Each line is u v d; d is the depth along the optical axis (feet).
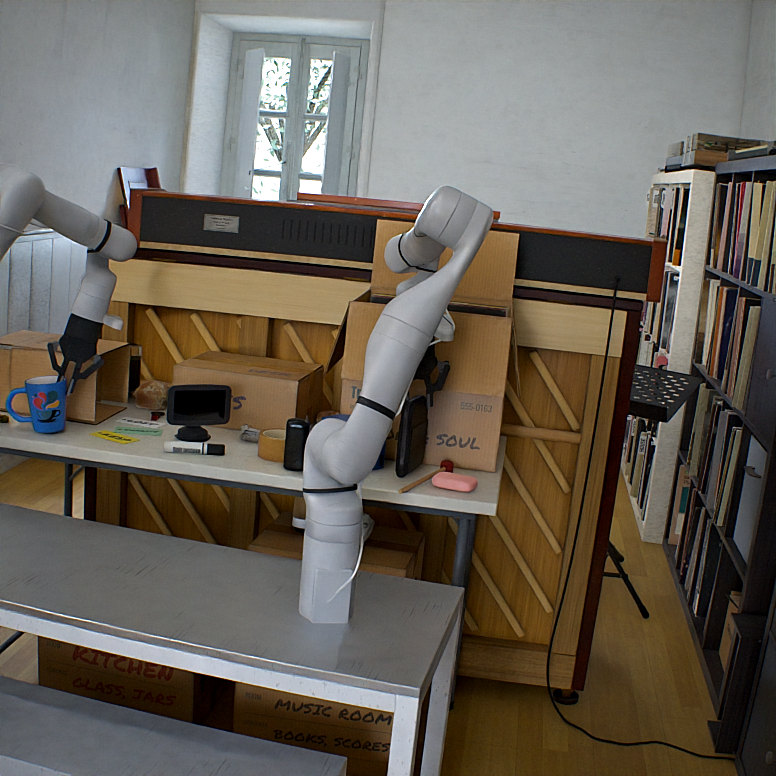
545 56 18.761
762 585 8.703
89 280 7.161
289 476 6.881
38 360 7.601
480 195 19.403
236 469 6.921
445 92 19.141
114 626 5.351
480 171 19.321
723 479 10.249
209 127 20.660
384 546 7.763
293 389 7.764
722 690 8.983
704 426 12.000
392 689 5.058
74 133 15.142
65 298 15.558
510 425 8.719
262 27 20.322
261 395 7.820
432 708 6.448
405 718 5.071
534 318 8.487
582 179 19.082
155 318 9.073
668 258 14.145
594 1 18.444
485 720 8.750
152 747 6.338
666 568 12.845
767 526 8.606
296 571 6.390
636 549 13.477
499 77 18.951
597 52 18.612
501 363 7.196
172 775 6.054
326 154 20.152
